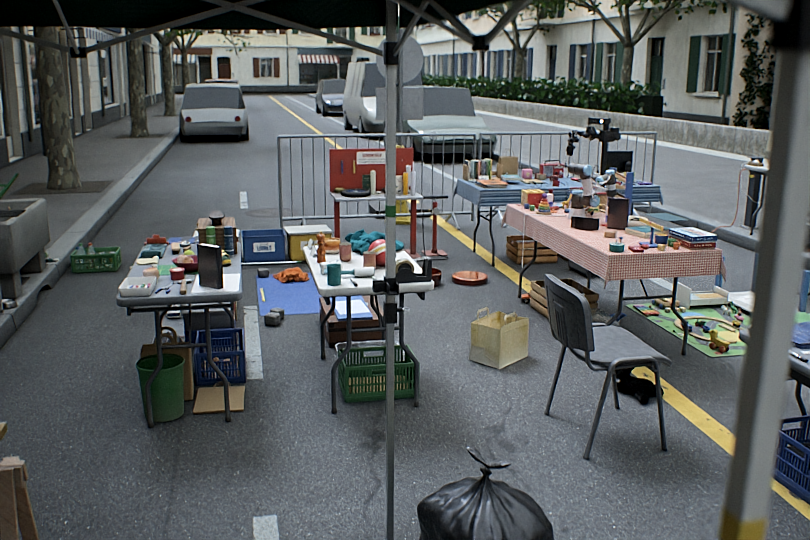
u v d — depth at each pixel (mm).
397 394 4313
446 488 2723
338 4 2446
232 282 3955
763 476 758
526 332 4957
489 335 4783
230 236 4464
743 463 760
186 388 4258
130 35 2311
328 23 2454
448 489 2680
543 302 5785
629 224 5317
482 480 2612
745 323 5635
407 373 4585
